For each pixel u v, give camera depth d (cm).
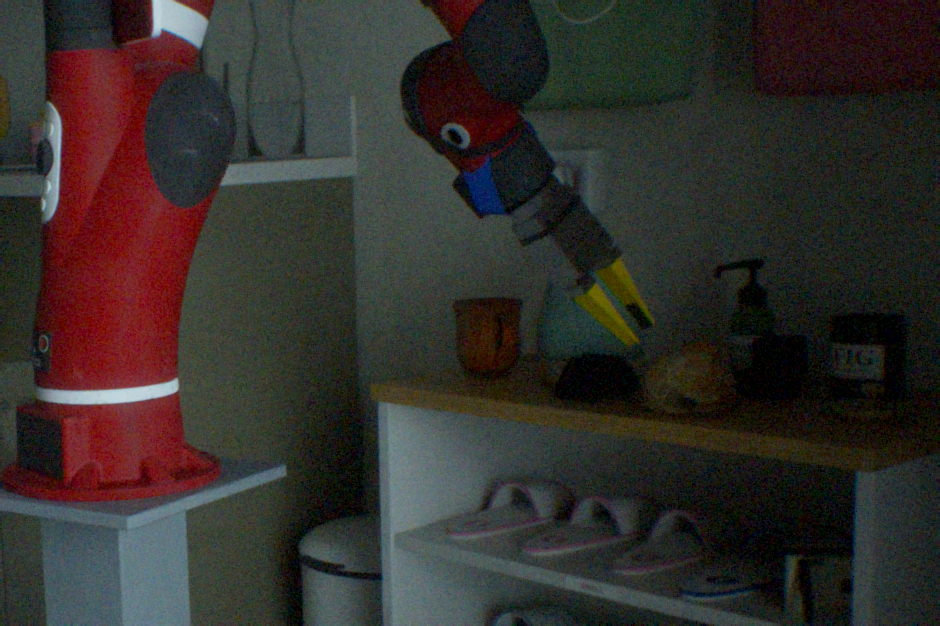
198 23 161.0
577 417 169.7
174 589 149.8
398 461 196.3
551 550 183.8
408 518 198.4
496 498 202.6
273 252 230.4
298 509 238.6
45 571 149.7
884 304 175.4
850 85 167.3
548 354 185.6
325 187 235.2
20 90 311.8
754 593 165.4
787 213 183.4
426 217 229.1
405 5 226.9
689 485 197.0
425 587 201.6
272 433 233.9
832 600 157.1
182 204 139.2
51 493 140.1
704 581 167.4
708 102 189.7
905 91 164.0
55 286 142.0
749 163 186.4
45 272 143.3
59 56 139.8
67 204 140.7
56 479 142.4
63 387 142.0
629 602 169.4
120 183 139.1
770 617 157.3
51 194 141.8
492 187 161.6
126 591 144.1
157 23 131.2
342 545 217.8
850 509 180.0
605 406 171.4
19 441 148.2
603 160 201.4
